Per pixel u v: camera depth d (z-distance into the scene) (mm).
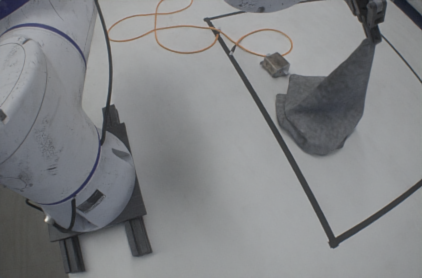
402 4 874
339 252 400
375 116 538
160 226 437
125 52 658
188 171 488
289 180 473
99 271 396
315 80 583
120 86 598
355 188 458
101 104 574
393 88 580
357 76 396
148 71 619
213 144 515
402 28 720
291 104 521
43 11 269
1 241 1116
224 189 469
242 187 469
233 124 536
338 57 633
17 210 1219
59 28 284
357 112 480
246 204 453
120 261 406
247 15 723
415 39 694
